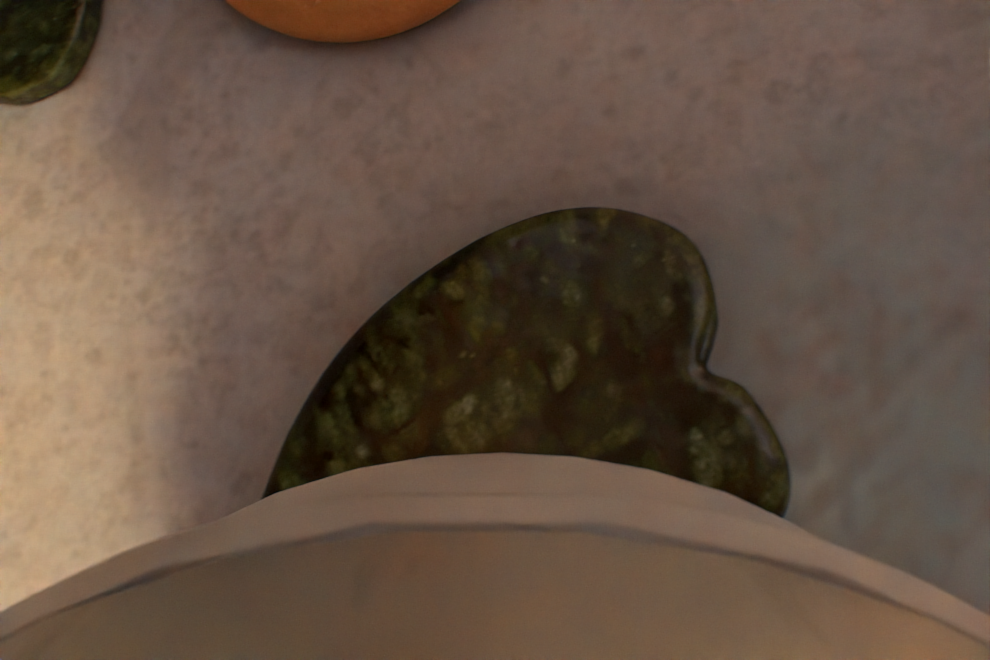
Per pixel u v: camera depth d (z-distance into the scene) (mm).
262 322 181
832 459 156
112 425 185
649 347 158
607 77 174
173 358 184
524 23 178
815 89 165
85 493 184
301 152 185
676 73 171
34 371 190
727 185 166
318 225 182
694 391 156
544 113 175
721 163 167
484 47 179
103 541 182
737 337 162
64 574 183
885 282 158
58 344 190
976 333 154
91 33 196
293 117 186
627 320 160
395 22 176
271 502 90
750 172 166
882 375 156
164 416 183
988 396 153
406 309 168
